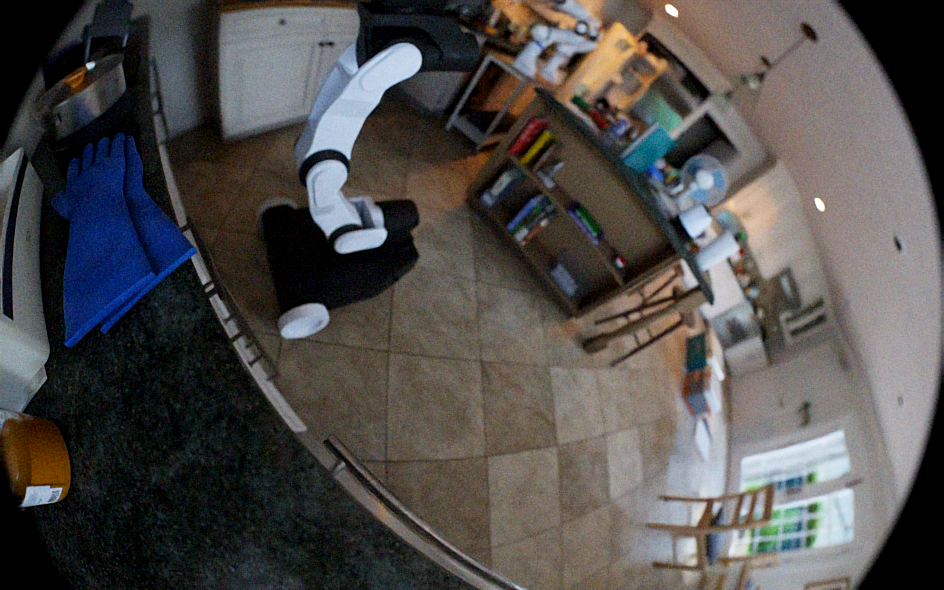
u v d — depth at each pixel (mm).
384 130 1765
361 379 1052
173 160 909
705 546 968
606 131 1263
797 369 2290
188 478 112
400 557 163
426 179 1720
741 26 645
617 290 1399
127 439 93
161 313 142
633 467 1538
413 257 1203
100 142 107
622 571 1134
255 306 949
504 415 1277
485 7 1414
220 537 105
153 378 123
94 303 93
